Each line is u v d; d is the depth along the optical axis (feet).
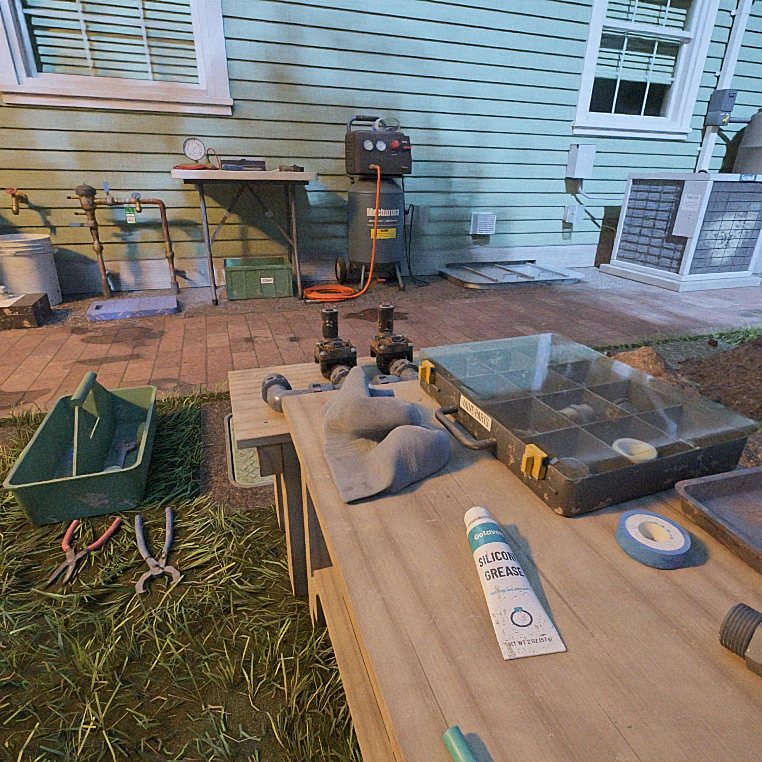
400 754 0.889
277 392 2.482
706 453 1.632
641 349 4.734
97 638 2.633
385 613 1.165
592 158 11.994
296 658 2.440
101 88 8.588
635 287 11.238
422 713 0.951
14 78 8.117
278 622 2.747
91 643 2.605
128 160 9.138
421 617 1.156
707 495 1.556
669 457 1.563
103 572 3.041
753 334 7.766
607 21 11.266
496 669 1.039
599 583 1.263
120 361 6.368
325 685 2.409
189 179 8.161
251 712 2.291
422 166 11.035
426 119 10.656
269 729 2.223
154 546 3.265
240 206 10.076
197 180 8.206
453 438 1.938
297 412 2.119
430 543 1.387
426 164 11.057
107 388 5.591
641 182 11.689
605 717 0.951
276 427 2.453
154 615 2.646
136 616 2.767
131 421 4.773
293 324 8.038
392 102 10.283
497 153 11.510
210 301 9.347
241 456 4.345
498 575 1.215
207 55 8.932
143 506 3.662
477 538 1.311
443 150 11.058
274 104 9.593
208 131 9.374
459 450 1.855
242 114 9.450
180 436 4.542
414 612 1.169
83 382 3.853
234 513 3.541
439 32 10.061
